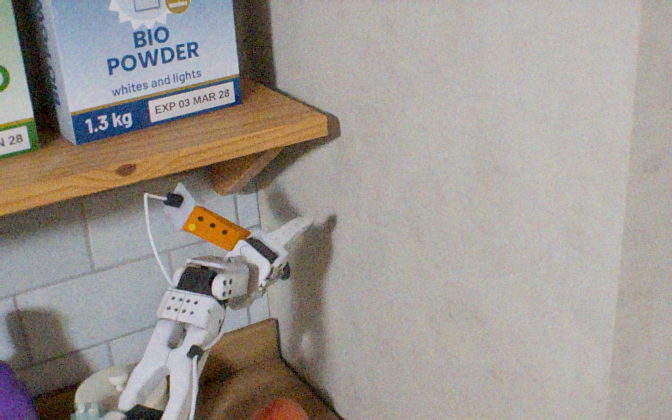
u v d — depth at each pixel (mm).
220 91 908
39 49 848
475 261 762
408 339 908
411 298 880
